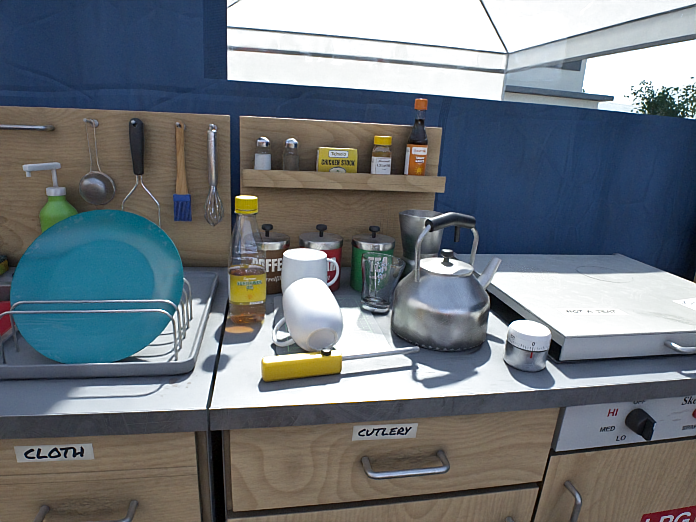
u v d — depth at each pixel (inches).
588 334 26.28
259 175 36.04
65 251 24.87
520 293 32.62
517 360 25.63
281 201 39.99
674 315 29.96
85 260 24.98
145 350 24.59
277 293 35.31
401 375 24.55
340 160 37.96
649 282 37.00
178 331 24.76
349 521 25.10
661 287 35.85
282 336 27.92
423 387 23.50
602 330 26.95
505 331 30.80
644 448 27.63
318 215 40.95
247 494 23.32
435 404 22.90
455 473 25.38
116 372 22.46
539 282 35.37
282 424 21.67
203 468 23.21
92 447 20.96
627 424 26.36
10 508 21.21
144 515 22.64
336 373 24.28
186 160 37.57
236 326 29.25
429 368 25.44
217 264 40.69
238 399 21.56
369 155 40.12
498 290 33.60
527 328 25.54
